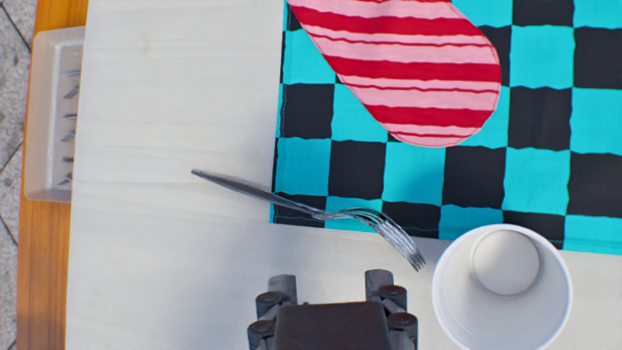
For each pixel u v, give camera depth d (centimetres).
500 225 27.5
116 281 45.4
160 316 44.2
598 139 33.7
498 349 28.5
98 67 46.6
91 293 46.1
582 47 34.2
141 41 45.3
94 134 46.6
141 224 45.0
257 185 41.9
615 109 33.3
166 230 44.3
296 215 40.6
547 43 35.0
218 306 42.6
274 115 41.6
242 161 42.4
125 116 45.5
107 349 45.3
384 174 38.5
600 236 33.4
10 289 154.5
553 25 34.9
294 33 41.2
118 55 45.9
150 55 45.0
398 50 37.9
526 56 35.4
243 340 41.8
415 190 37.7
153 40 45.0
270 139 41.6
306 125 40.6
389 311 23.3
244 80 42.6
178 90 44.3
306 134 40.6
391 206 38.2
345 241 39.3
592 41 34.0
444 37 37.1
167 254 44.2
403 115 37.9
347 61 39.4
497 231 35.3
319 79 40.4
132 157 45.4
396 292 24.5
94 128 46.6
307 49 40.8
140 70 45.2
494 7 36.2
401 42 37.7
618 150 33.2
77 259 47.1
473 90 36.3
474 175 36.3
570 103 34.3
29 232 89.2
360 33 39.1
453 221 36.7
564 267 26.4
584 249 33.7
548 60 34.9
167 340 43.9
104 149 46.2
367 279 26.4
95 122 46.6
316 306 16.8
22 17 157.0
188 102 44.1
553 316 28.1
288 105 41.1
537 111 35.1
